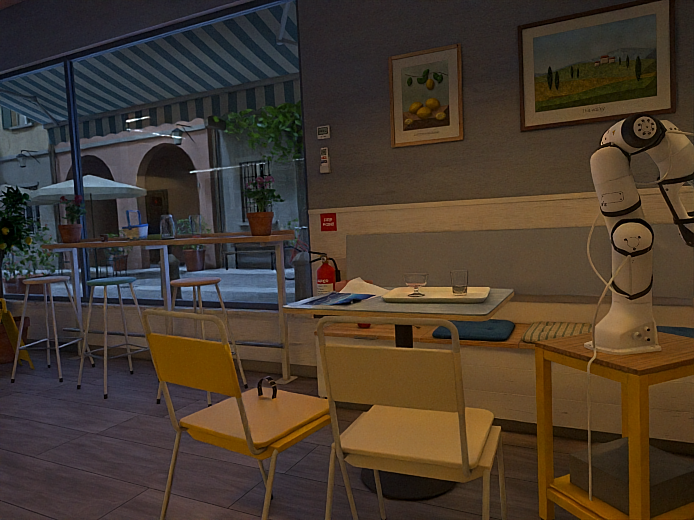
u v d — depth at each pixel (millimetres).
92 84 5646
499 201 2875
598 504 1577
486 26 2844
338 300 2066
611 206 1571
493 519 1776
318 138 3349
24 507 2004
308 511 1881
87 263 4625
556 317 2761
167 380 1508
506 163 2855
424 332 2738
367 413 1576
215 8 3671
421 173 3078
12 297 5116
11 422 2940
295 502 1946
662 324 2542
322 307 1917
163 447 2500
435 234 3011
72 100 4516
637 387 1362
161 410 3019
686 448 2176
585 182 2686
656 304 2547
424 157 3062
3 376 3935
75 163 4534
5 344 4300
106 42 4220
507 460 2199
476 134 2916
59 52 4434
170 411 1553
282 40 4414
